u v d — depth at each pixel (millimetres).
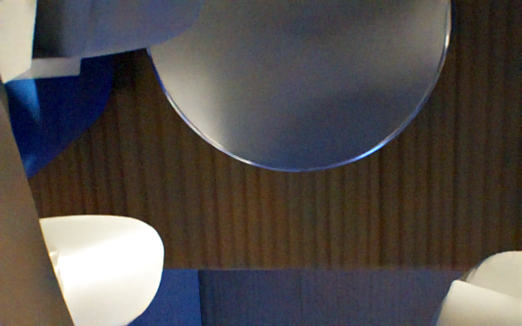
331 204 298
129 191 303
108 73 278
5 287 61
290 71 210
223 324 1212
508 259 137
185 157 297
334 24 206
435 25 204
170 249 308
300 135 215
